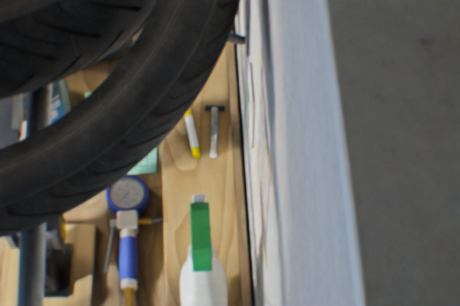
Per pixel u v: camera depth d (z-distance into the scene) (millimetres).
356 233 467
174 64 1072
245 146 1831
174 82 1071
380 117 498
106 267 1807
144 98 1063
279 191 1073
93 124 1060
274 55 1057
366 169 483
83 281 1800
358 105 502
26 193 1041
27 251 1101
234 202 1645
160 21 1102
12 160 1064
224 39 1113
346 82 509
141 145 1072
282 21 941
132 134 1060
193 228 1330
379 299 450
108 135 1054
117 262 1836
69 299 1782
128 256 1806
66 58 1150
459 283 453
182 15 1086
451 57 517
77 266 1815
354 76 510
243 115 1856
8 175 1045
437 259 459
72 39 1135
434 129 495
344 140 492
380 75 511
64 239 1726
